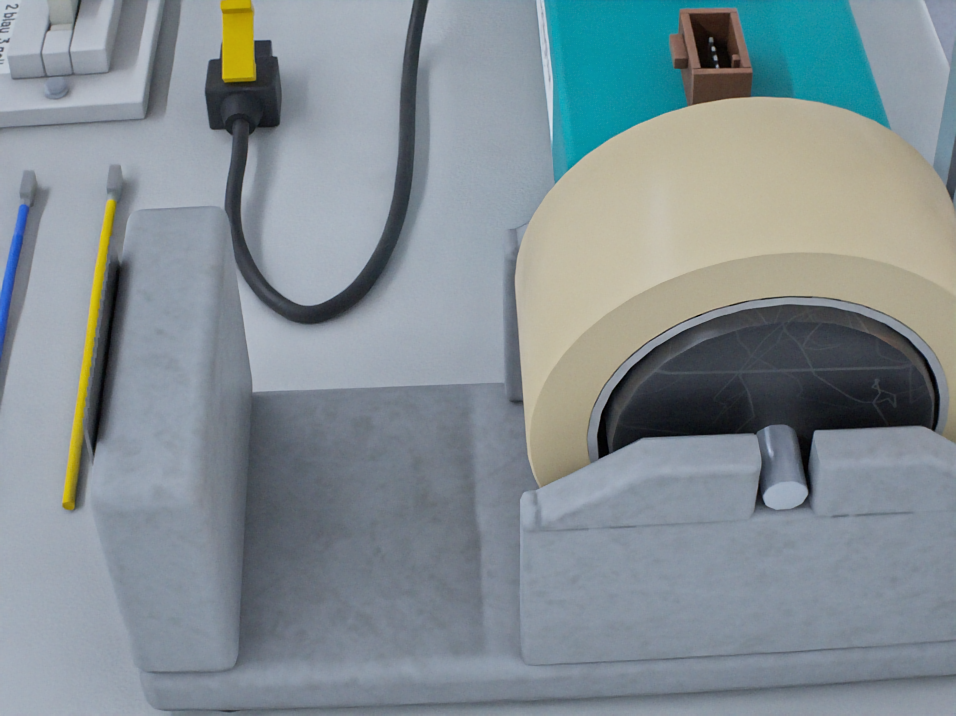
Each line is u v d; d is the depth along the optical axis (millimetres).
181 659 422
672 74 541
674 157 392
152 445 392
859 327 377
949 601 416
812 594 412
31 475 498
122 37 623
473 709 444
